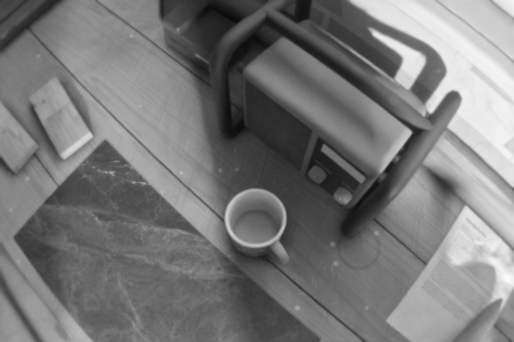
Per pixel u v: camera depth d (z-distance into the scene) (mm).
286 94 483
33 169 649
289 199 635
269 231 610
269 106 512
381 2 487
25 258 591
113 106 694
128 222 618
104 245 604
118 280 585
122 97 700
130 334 555
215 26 697
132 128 677
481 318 529
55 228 611
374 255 603
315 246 609
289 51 508
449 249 604
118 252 600
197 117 685
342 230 581
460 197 636
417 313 568
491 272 588
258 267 597
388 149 460
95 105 695
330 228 619
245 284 587
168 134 673
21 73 728
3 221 613
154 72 719
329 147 477
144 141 669
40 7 770
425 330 558
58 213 621
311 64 501
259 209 616
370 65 496
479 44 388
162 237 611
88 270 588
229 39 456
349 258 602
